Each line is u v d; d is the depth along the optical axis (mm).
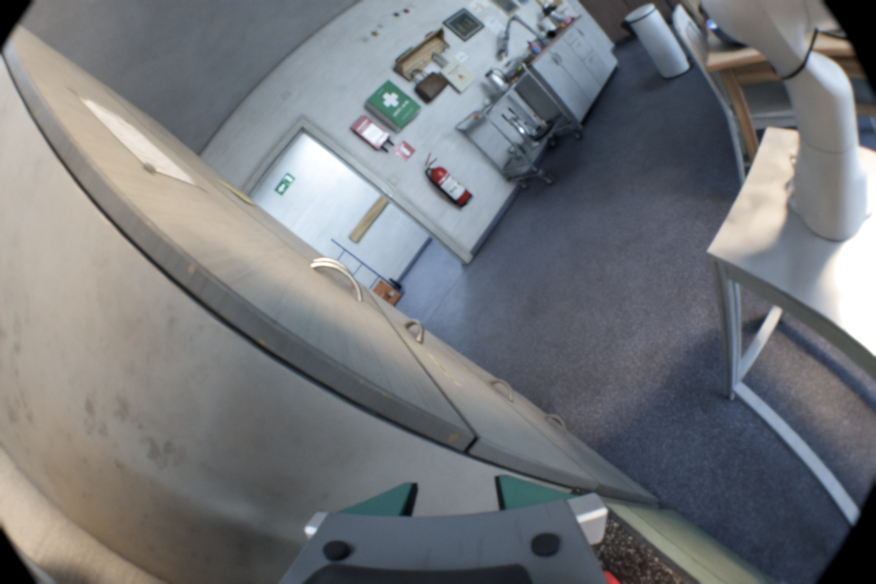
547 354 1450
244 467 164
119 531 117
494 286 2253
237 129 1950
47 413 87
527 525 50
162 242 128
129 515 125
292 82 2020
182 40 819
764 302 601
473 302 2358
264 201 3435
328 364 176
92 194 100
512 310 1907
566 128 2477
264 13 1208
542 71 2274
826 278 129
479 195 2777
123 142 174
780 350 478
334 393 183
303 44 1958
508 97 2695
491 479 242
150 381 134
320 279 431
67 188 87
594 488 331
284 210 3549
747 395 471
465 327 2233
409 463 208
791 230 199
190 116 1408
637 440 812
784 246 208
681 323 910
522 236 2350
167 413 140
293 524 184
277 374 165
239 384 157
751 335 610
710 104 1165
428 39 2203
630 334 1105
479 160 2714
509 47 2590
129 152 174
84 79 178
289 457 175
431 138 2526
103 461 116
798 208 184
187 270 137
